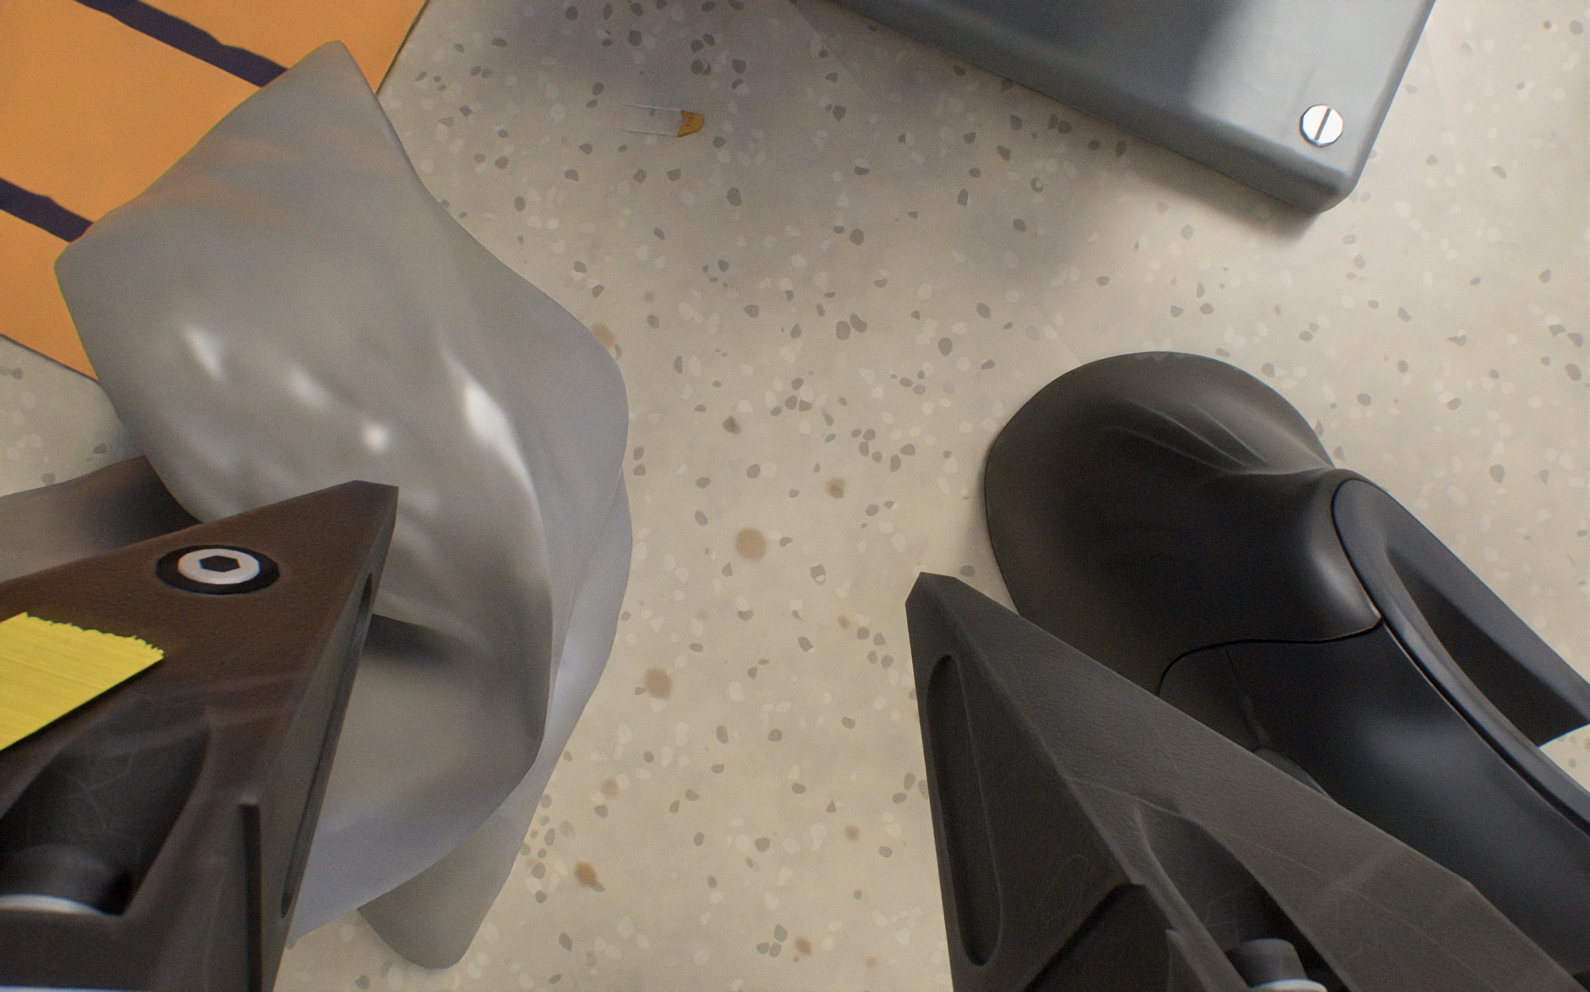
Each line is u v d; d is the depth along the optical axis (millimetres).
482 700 163
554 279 209
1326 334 207
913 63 213
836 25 214
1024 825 89
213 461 141
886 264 209
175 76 213
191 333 140
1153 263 208
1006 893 89
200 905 52
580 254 210
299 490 144
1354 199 209
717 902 197
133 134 212
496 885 184
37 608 72
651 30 214
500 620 155
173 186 158
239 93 212
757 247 210
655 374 207
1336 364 206
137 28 214
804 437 206
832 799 199
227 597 79
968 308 208
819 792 199
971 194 210
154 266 141
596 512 167
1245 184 210
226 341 141
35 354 209
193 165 163
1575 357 206
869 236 210
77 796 60
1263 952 69
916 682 116
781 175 211
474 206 211
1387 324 207
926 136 212
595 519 167
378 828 148
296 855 84
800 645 202
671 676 201
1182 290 208
